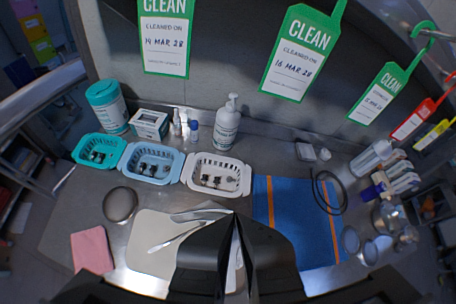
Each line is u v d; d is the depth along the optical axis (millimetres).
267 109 481
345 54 303
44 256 482
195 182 392
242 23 283
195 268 52
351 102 418
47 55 970
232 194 353
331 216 401
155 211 319
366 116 143
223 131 410
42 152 791
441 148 679
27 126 604
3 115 249
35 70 809
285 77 122
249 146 518
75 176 304
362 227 389
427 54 82
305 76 119
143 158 399
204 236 70
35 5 547
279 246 57
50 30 1027
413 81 297
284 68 116
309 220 383
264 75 123
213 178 413
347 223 394
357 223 397
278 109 477
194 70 384
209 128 533
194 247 57
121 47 314
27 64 714
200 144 481
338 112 459
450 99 108
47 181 818
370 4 72
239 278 259
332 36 88
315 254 319
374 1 69
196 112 487
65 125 1104
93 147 369
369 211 436
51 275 433
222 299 61
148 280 221
